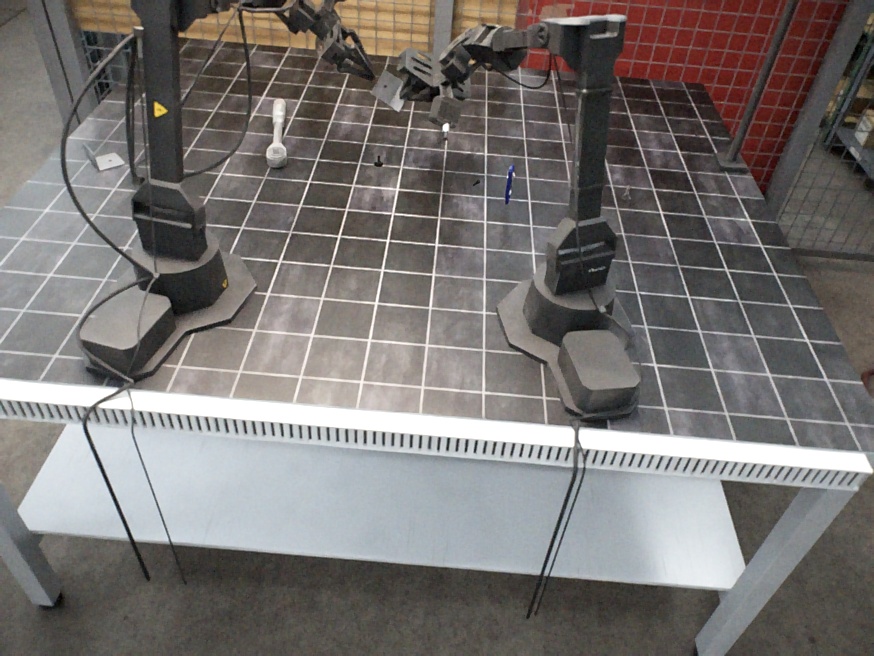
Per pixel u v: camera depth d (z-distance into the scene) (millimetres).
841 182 3001
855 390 1050
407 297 1136
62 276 1116
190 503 1383
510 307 1121
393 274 1178
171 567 1530
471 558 1337
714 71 2074
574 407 973
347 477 1452
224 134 1486
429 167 1444
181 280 1022
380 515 1392
